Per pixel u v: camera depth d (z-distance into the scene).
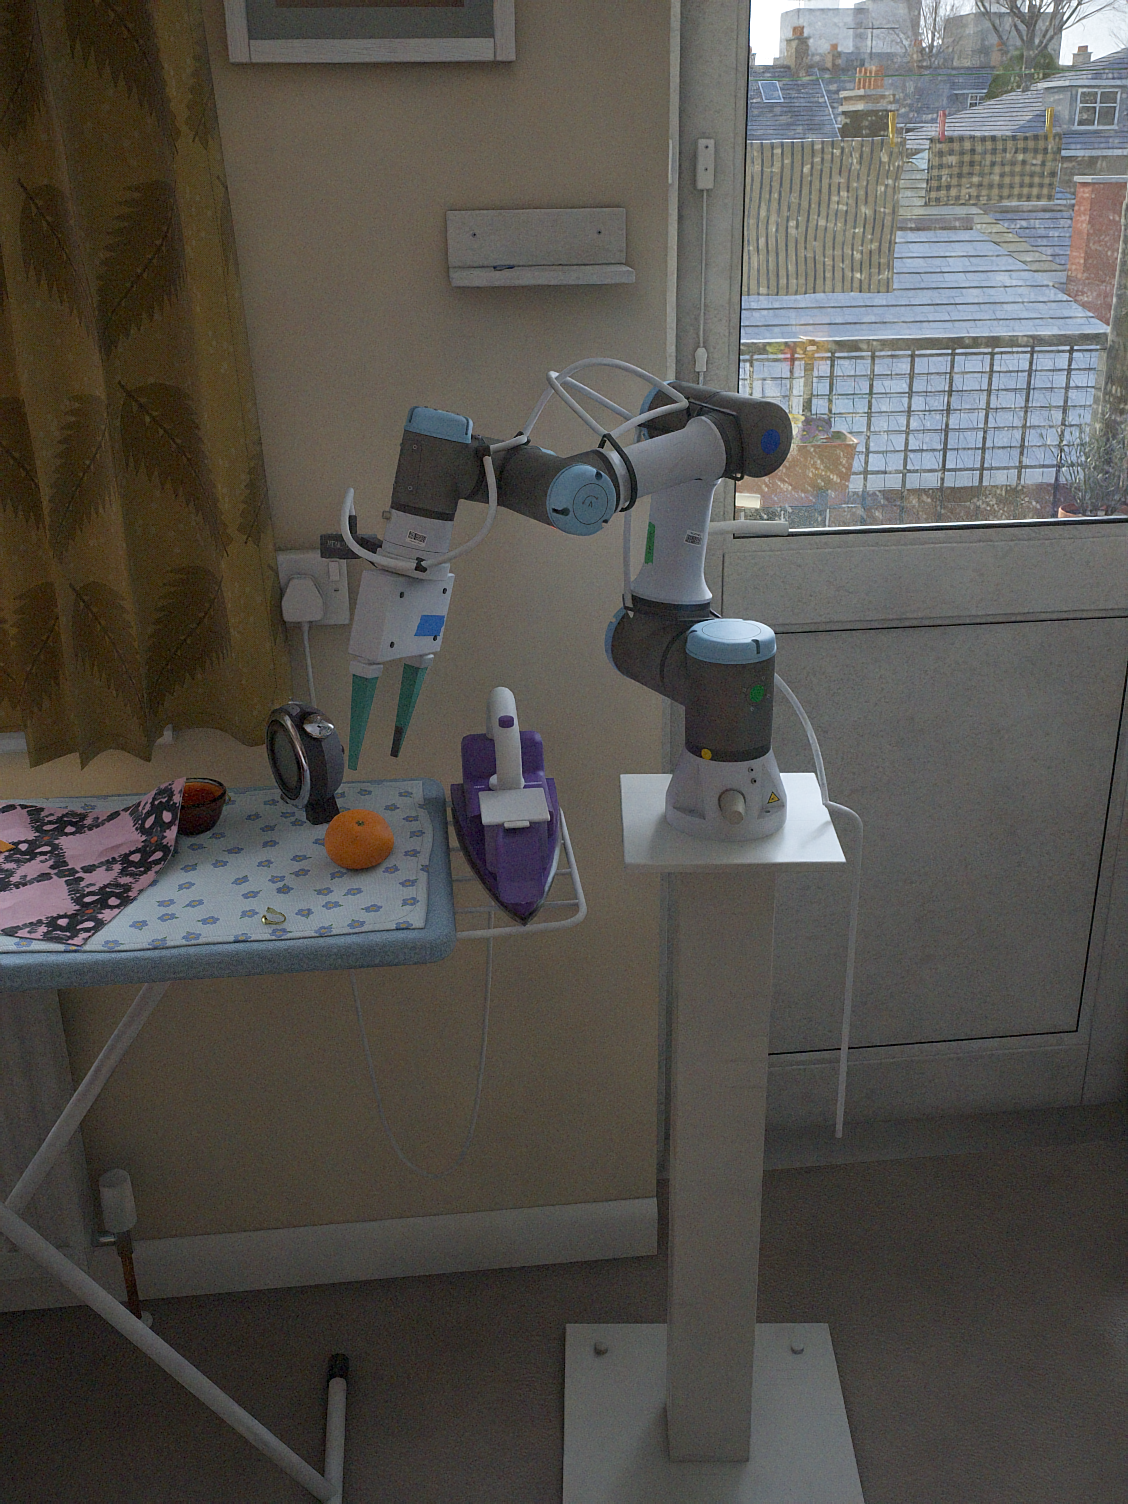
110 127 1.523
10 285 1.485
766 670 1.463
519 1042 2.054
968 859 2.317
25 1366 2.020
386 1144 2.095
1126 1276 2.151
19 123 1.461
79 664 1.668
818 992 2.381
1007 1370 1.991
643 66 1.596
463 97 1.588
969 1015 2.431
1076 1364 1.999
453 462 1.367
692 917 1.548
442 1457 1.872
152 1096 2.022
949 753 2.242
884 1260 2.188
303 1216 2.126
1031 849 2.322
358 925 1.362
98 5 1.476
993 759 2.254
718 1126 1.650
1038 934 2.385
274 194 1.604
